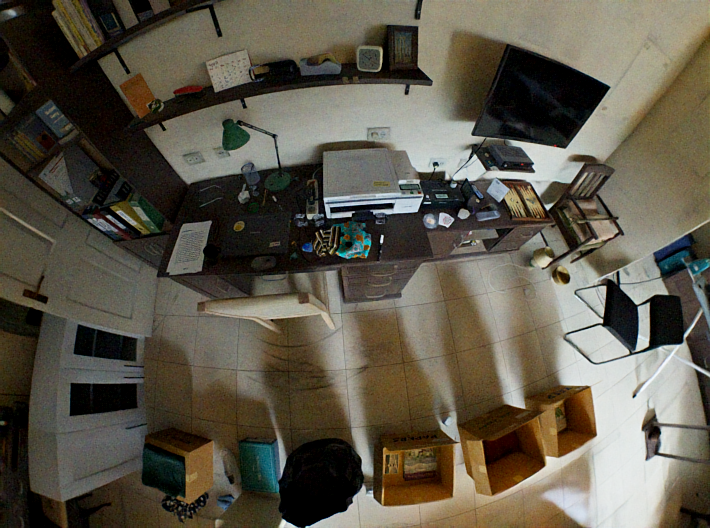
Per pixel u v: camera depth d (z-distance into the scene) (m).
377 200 0.894
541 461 0.686
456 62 0.713
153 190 0.887
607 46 0.453
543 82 0.572
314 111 0.919
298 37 0.613
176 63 0.580
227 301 0.636
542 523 0.562
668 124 0.542
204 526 0.653
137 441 0.835
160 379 1.190
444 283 1.590
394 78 0.623
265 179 1.142
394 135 1.078
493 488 0.663
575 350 1.212
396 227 0.964
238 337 1.403
